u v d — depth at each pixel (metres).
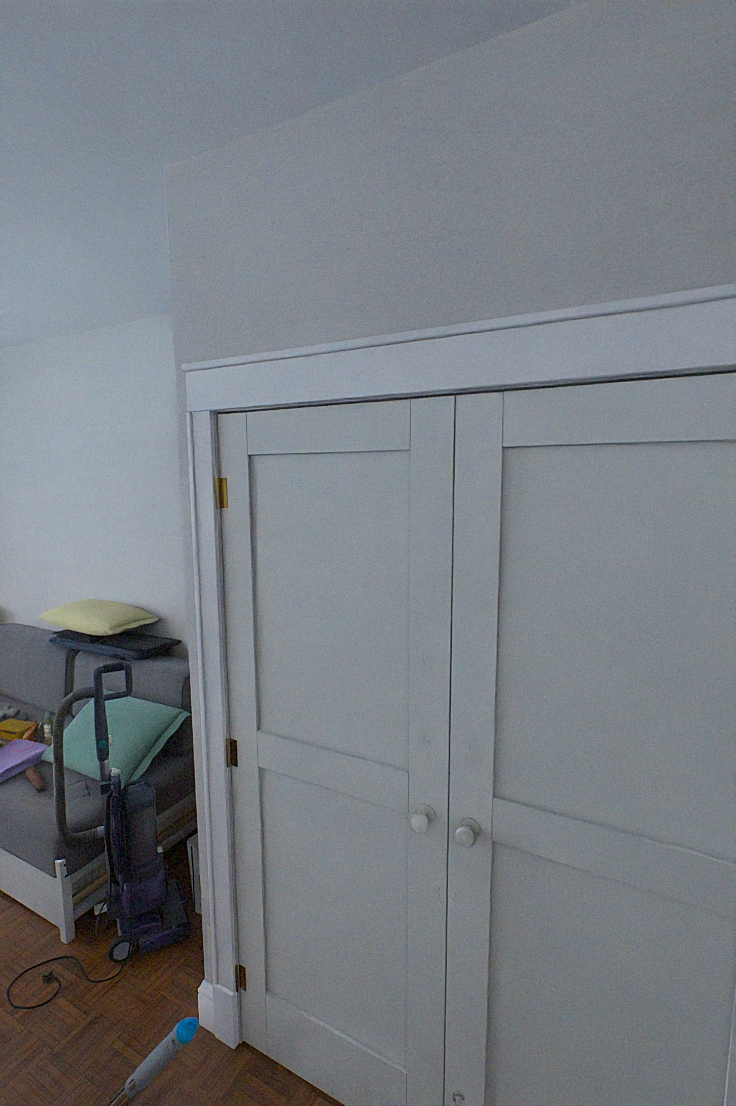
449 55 1.103
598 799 1.149
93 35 1.048
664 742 1.074
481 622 1.216
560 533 1.123
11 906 2.356
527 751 1.211
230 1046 1.767
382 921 1.461
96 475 3.246
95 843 2.242
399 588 1.318
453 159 1.124
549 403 1.093
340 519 1.376
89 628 2.910
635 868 1.118
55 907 2.215
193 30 1.037
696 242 0.943
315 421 1.365
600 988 1.194
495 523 1.175
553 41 1.012
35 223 1.818
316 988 1.607
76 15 1.002
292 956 1.639
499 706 1.231
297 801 1.557
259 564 1.522
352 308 1.275
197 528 1.578
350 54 1.099
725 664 1.009
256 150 1.351
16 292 2.490
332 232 1.277
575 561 1.115
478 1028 1.343
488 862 1.277
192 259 1.490
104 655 2.957
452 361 1.156
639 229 0.981
